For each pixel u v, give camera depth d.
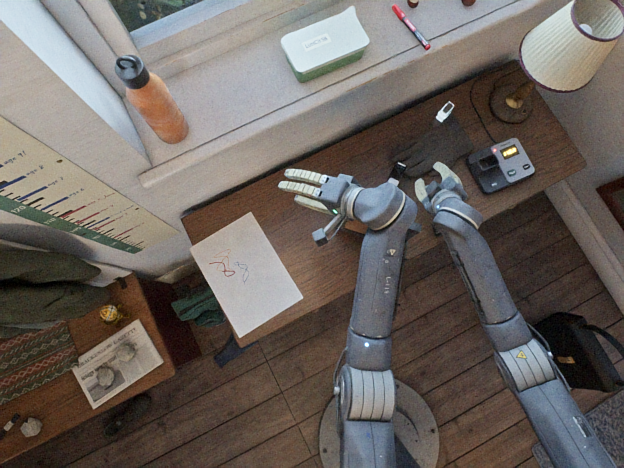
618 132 1.509
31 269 0.790
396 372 1.832
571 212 1.906
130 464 1.746
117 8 1.549
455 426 1.783
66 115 0.591
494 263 0.836
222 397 1.807
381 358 0.714
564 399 0.751
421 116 1.230
